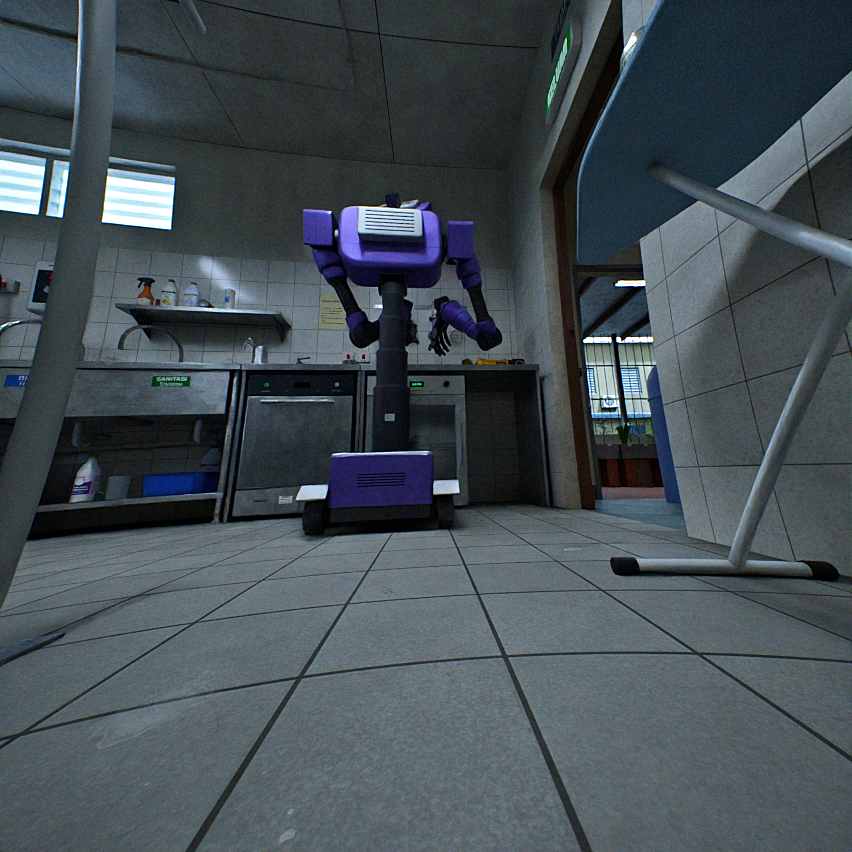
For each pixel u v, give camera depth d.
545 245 2.433
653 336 1.269
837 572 0.721
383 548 0.997
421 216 1.788
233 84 2.830
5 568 0.494
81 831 0.250
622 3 1.577
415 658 0.390
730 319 0.974
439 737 0.280
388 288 1.784
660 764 0.262
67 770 0.300
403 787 0.243
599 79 1.922
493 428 2.915
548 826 0.219
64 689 0.414
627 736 0.283
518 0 2.406
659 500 2.763
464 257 1.862
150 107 3.027
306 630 0.479
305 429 2.177
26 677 0.456
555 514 1.764
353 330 1.855
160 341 2.851
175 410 2.144
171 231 3.055
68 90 2.980
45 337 0.544
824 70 0.713
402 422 1.627
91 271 0.589
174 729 0.321
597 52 1.823
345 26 2.487
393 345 1.708
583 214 0.978
